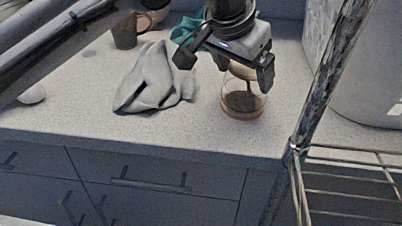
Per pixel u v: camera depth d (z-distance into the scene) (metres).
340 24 0.233
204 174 0.542
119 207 0.693
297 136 0.329
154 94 0.489
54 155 0.568
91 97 0.535
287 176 0.380
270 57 0.382
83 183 0.633
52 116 0.489
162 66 0.537
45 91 0.547
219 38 0.355
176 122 0.485
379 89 0.421
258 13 0.374
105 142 0.458
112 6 0.223
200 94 0.551
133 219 0.731
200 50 0.687
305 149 0.337
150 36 0.753
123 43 0.671
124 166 0.554
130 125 0.476
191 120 0.490
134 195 0.639
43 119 0.483
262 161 0.437
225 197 0.591
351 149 0.340
